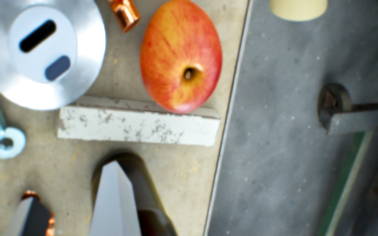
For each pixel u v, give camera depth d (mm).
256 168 1610
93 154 342
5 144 305
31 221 164
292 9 662
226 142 1470
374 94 1695
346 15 1412
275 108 1490
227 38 342
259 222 1798
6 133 294
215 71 273
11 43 223
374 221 1891
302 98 1524
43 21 225
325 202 1945
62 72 241
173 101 270
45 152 322
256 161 1590
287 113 1530
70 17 230
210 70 269
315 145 1697
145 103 334
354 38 1484
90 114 304
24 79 236
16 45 225
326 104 1491
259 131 1514
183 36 254
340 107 1437
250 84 1382
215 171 416
